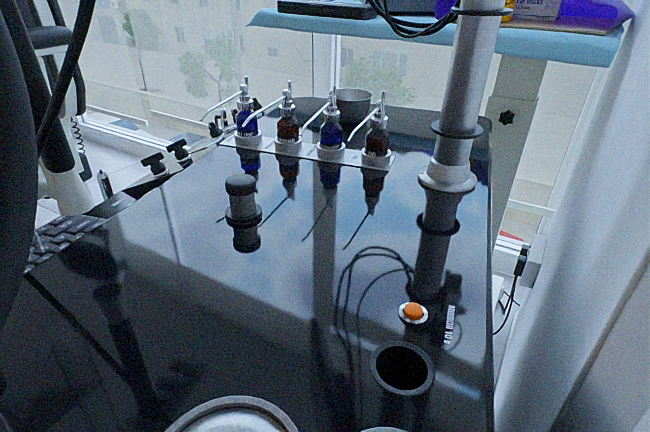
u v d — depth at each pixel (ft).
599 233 1.500
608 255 1.258
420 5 3.299
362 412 0.883
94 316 1.106
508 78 3.466
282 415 0.872
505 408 2.783
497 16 1.422
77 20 0.704
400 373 1.088
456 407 0.897
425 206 1.622
